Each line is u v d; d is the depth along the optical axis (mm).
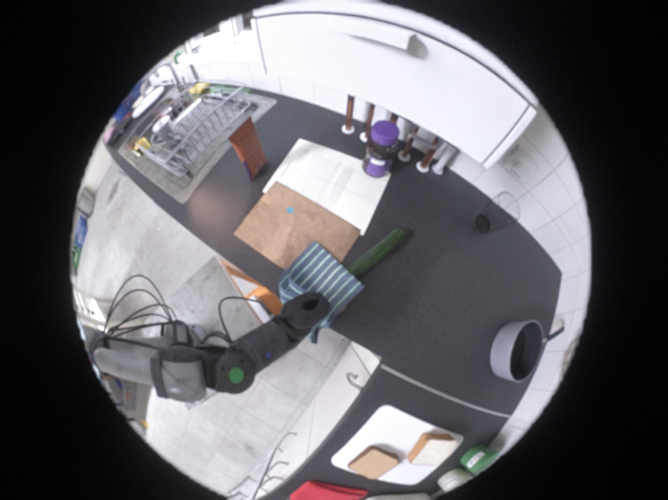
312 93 643
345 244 568
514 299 537
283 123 661
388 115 586
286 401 1282
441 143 453
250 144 483
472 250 570
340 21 132
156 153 627
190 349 246
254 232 574
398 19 112
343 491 390
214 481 991
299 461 549
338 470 429
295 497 370
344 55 207
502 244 576
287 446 865
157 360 205
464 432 446
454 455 422
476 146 232
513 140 179
